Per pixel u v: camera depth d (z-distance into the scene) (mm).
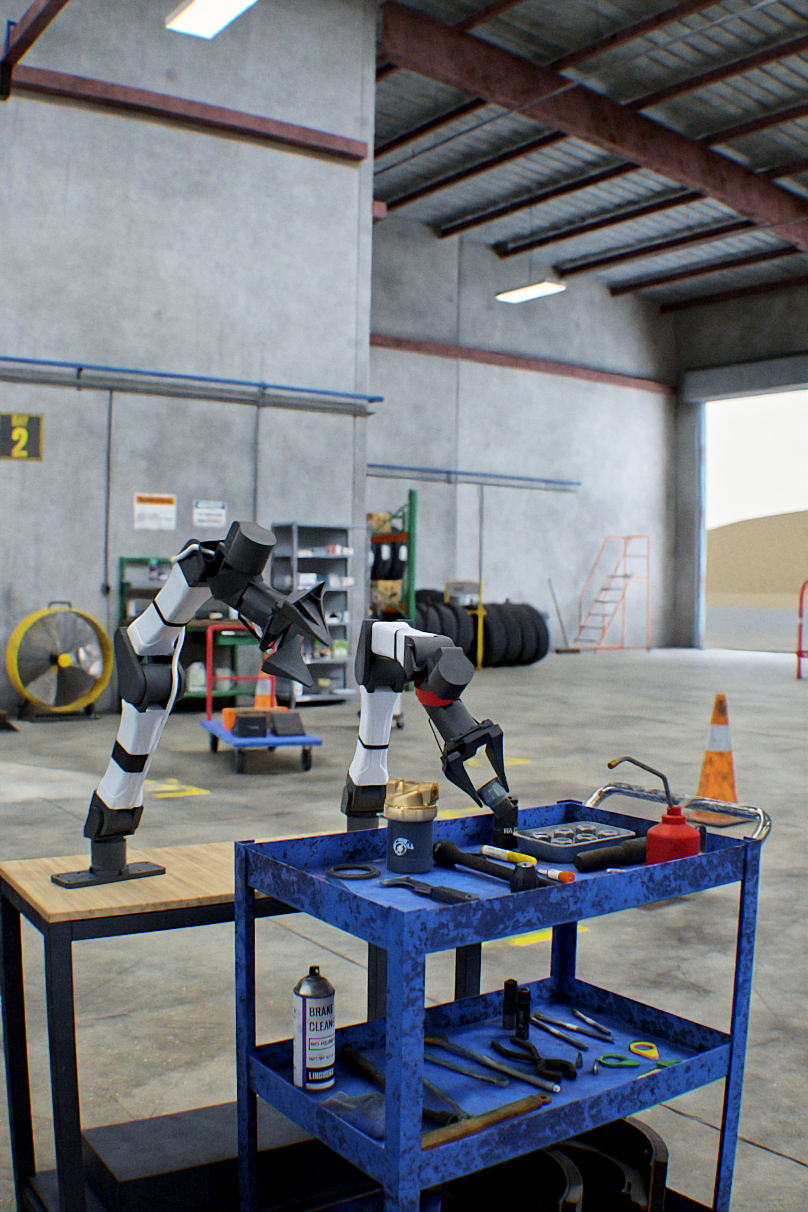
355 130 12570
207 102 11509
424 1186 1463
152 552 11320
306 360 12281
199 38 11422
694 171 15701
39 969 3648
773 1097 2734
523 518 22132
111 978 3608
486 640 17802
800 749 9121
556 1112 1599
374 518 13962
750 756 8759
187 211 11430
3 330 10384
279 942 4077
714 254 20866
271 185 11978
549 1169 1872
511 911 1537
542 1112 1586
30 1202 1937
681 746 9337
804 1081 2821
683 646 24444
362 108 12621
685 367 24390
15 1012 2003
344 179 12502
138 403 11196
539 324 22306
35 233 10521
